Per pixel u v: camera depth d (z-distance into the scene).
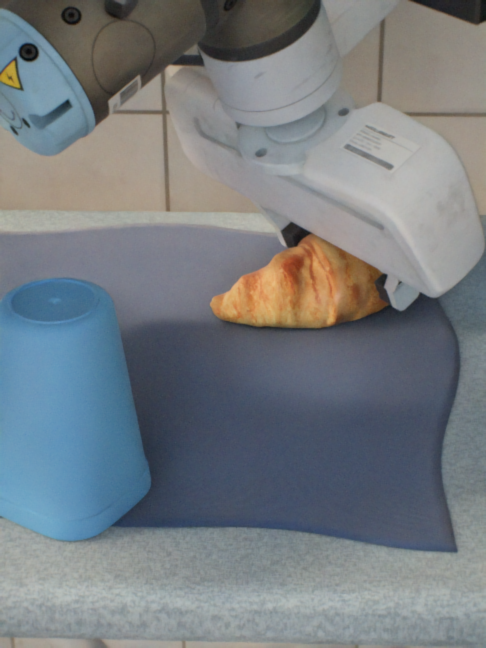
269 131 0.728
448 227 0.686
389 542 0.623
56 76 0.586
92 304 0.604
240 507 0.645
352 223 0.719
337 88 0.738
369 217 0.706
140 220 0.907
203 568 0.610
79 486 0.616
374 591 0.598
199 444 0.689
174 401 0.723
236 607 0.598
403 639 0.602
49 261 0.857
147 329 0.786
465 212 0.690
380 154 0.682
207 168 0.813
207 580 0.603
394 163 0.676
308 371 0.747
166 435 0.696
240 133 0.738
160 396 0.727
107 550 0.621
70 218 0.910
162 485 0.660
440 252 0.688
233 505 0.646
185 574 0.606
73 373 0.595
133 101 1.009
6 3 0.610
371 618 0.597
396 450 0.683
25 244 0.876
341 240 0.743
